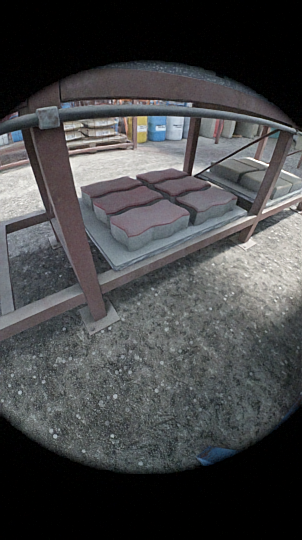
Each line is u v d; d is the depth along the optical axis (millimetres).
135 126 1920
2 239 563
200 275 694
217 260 756
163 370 457
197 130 813
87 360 466
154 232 523
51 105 183
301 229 975
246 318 568
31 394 396
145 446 339
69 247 330
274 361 469
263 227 959
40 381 420
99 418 375
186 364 468
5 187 1274
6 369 429
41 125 180
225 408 393
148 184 738
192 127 802
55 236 769
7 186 1287
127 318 558
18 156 1971
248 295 633
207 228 603
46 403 386
